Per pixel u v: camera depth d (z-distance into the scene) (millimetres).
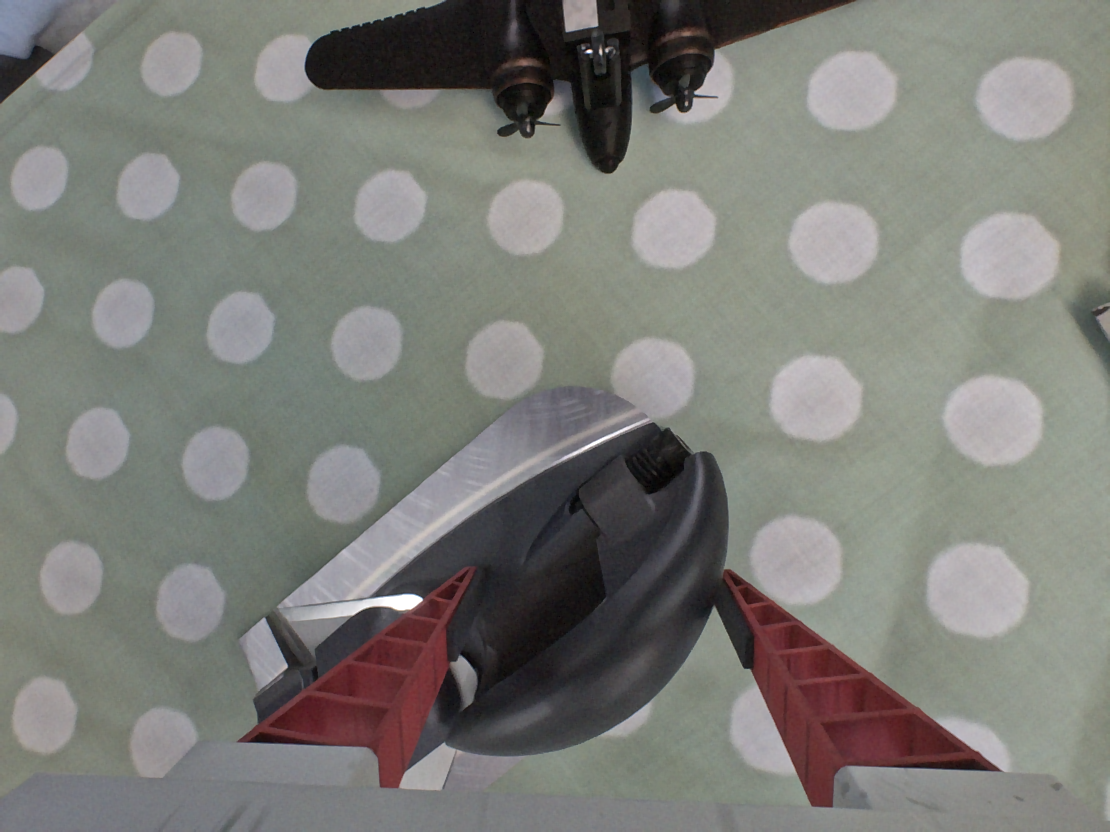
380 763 80
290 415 173
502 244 167
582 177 166
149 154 189
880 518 146
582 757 152
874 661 143
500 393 164
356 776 72
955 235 149
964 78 152
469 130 172
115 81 193
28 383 188
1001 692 139
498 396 164
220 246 182
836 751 76
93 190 191
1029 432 143
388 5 180
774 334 154
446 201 171
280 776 71
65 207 192
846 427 149
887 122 154
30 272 192
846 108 156
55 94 196
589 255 163
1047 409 142
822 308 152
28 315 190
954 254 149
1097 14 148
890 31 156
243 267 180
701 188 160
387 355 170
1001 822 52
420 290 170
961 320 147
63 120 195
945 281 148
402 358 169
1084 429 141
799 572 148
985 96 151
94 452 182
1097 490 139
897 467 146
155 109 190
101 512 180
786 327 153
